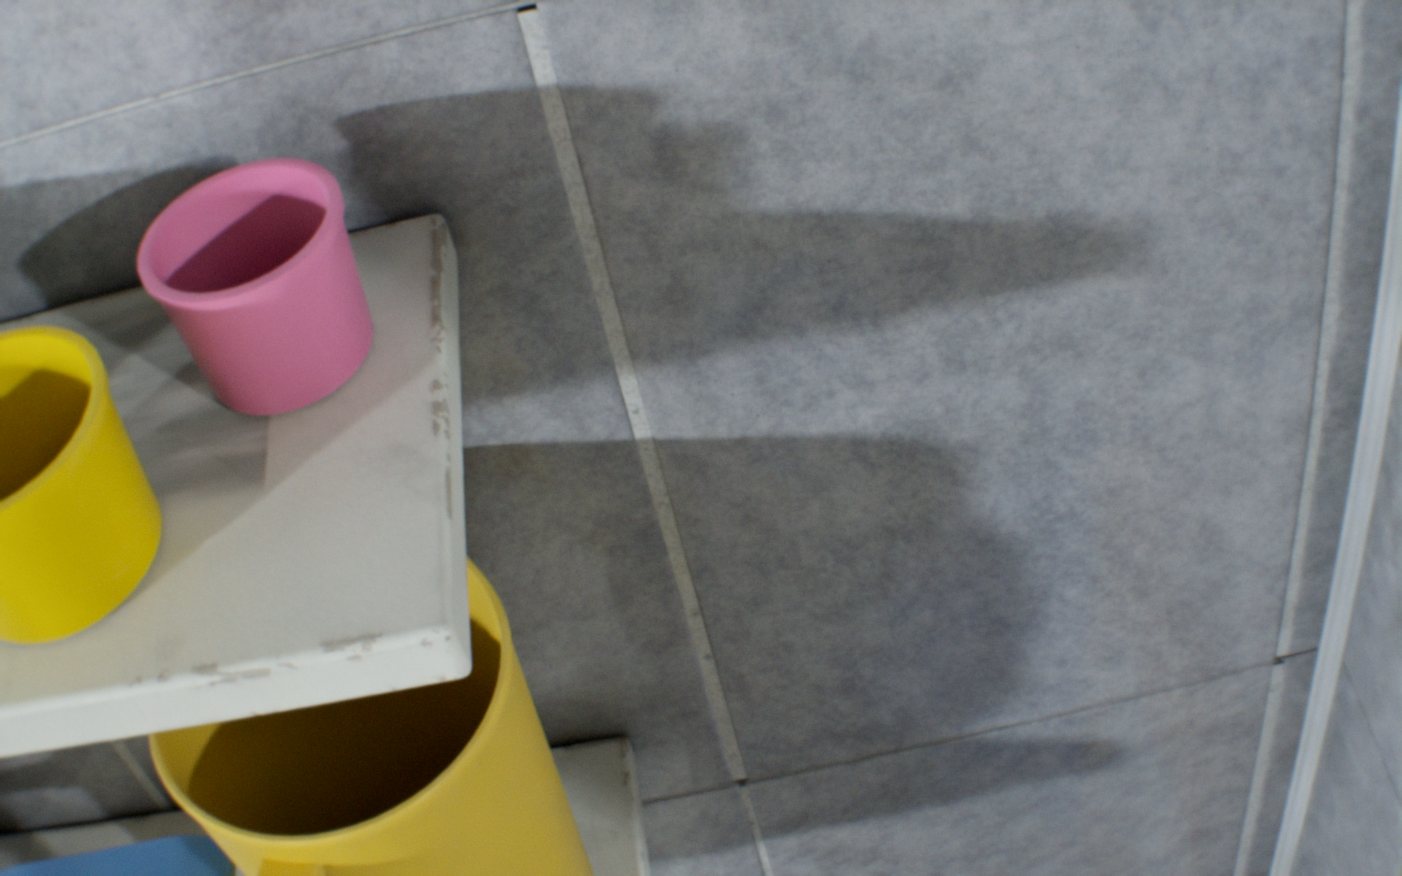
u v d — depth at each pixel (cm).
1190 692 75.2
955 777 77.2
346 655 39.5
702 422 58.9
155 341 48.7
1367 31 50.5
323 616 40.2
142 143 47.7
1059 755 77.2
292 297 42.7
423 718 62.1
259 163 45.6
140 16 44.6
